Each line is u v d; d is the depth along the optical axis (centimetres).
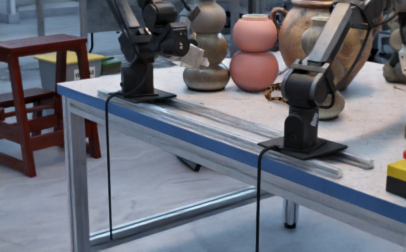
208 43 209.7
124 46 194.8
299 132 148.2
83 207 234.5
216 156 169.2
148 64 195.8
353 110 193.8
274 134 167.3
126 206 327.2
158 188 349.6
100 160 390.7
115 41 787.6
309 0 220.7
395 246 287.6
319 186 143.1
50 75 440.9
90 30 559.6
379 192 134.4
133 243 289.3
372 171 145.8
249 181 161.4
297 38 206.0
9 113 384.8
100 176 365.9
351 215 139.9
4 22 928.5
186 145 177.9
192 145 176.0
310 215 317.9
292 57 209.4
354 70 209.7
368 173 144.6
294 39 206.8
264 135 169.5
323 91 149.2
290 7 715.2
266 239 293.5
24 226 305.1
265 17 209.6
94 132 390.9
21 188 348.9
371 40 210.2
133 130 197.0
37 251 281.8
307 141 150.7
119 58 565.9
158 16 184.3
